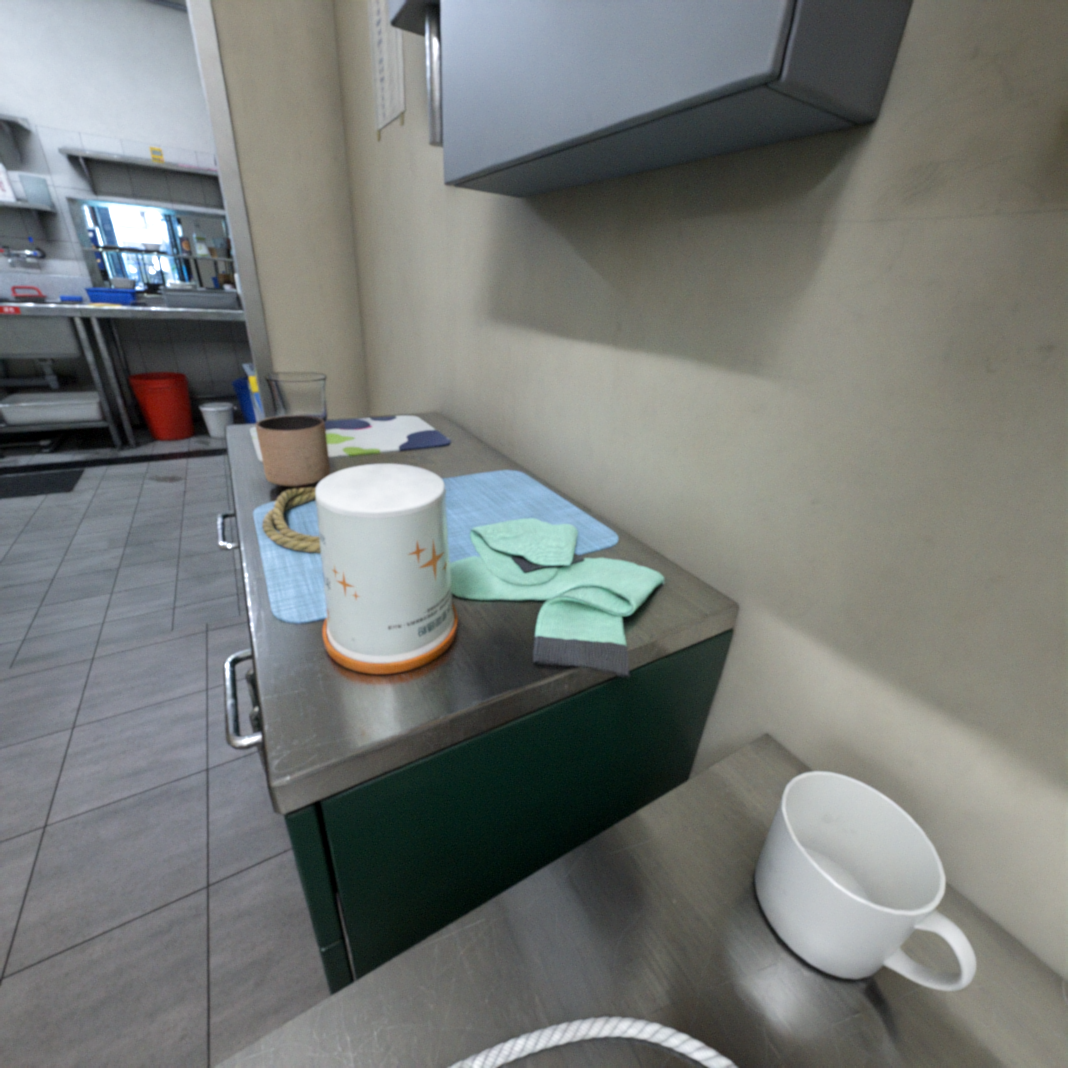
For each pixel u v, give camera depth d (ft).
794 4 0.806
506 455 2.711
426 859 1.208
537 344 2.246
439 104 2.332
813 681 1.360
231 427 2.830
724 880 1.119
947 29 0.896
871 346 1.092
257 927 3.022
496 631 1.307
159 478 9.220
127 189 10.462
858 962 0.927
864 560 1.187
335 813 0.985
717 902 1.078
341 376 5.069
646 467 1.777
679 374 1.571
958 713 1.075
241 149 3.983
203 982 2.774
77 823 3.512
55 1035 2.550
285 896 3.181
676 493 1.674
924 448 1.042
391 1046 0.844
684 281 1.490
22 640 5.139
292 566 1.524
